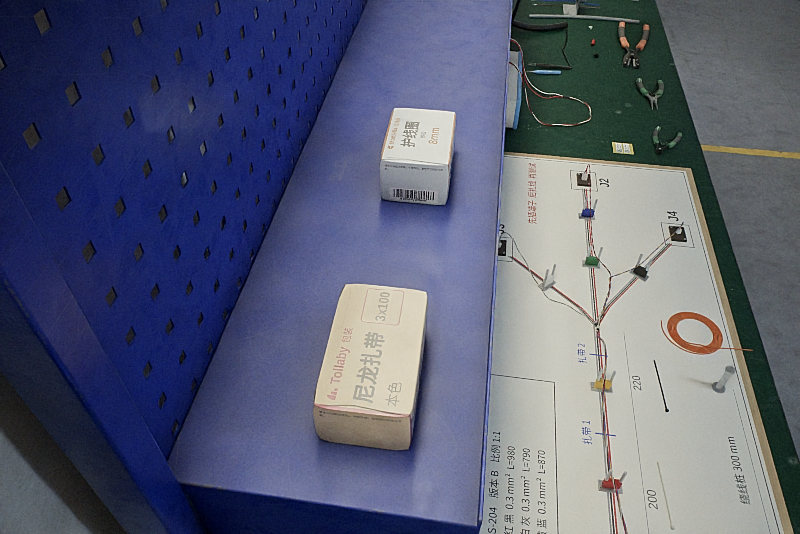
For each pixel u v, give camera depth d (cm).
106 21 34.3
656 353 114.2
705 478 97.6
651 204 143.1
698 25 386.3
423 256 62.8
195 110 46.1
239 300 58.7
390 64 89.6
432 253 63.1
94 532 47.3
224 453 48.0
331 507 45.4
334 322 50.6
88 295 35.4
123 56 36.3
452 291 59.6
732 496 95.7
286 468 47.2
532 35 203.8
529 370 111.5
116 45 35.5
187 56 44.0
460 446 48.5
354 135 77.4
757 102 325.3
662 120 169.7
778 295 232.8
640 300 123.0
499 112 81.1
